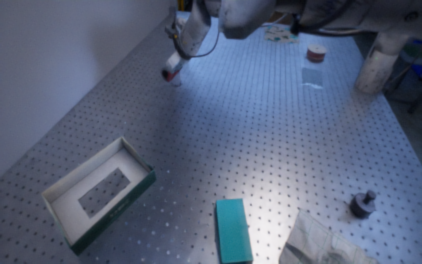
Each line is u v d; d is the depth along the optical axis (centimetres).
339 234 48.2
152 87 85.8
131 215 50.6
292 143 66.9
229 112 76.4
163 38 117.0
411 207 53.3
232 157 62.8
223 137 68.1
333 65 100.4
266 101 81.0
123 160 61.0
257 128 71.1
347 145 66.8
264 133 69.6
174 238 47.3
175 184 56.4
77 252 44.0
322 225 49.7
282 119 74.4
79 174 55.5
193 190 55.3
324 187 56.8
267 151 64.6
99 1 81.2
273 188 56.2
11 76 55.7
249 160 62.2
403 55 195.9
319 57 103.9
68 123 71.1
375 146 66.7
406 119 206.7
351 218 51.1
